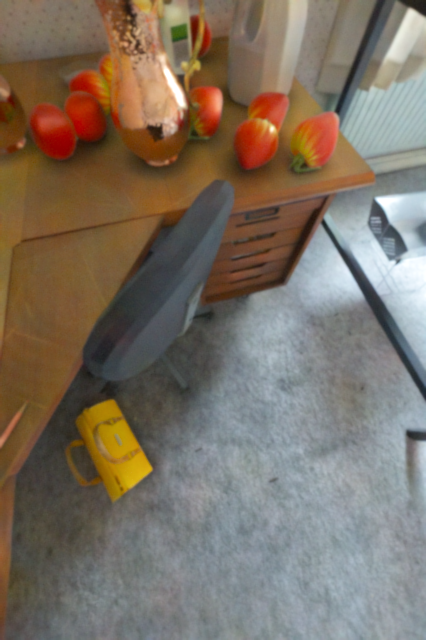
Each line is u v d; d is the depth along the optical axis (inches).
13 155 21.57
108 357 9.52
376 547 31.58
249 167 19.15
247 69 22.04
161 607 29.33
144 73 14.91
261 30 19.42
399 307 46.30
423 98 43.88
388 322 35.75
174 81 16.24
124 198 19.21
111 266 16.43
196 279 13.25
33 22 27.38
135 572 30.67
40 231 17.79
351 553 31.34
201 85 26.63
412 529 32.33
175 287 10.02
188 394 39.75
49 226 17.99
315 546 31.65
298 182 19.91
